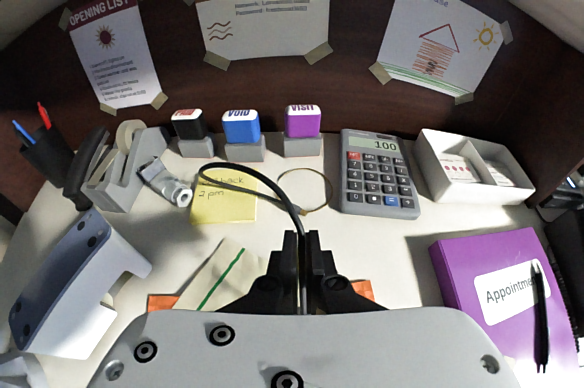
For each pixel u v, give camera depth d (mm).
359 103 287
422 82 251
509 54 189
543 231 251
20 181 182
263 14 180
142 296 172
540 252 203
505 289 176
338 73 248
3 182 145
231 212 224
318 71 246
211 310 169
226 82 249
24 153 153
